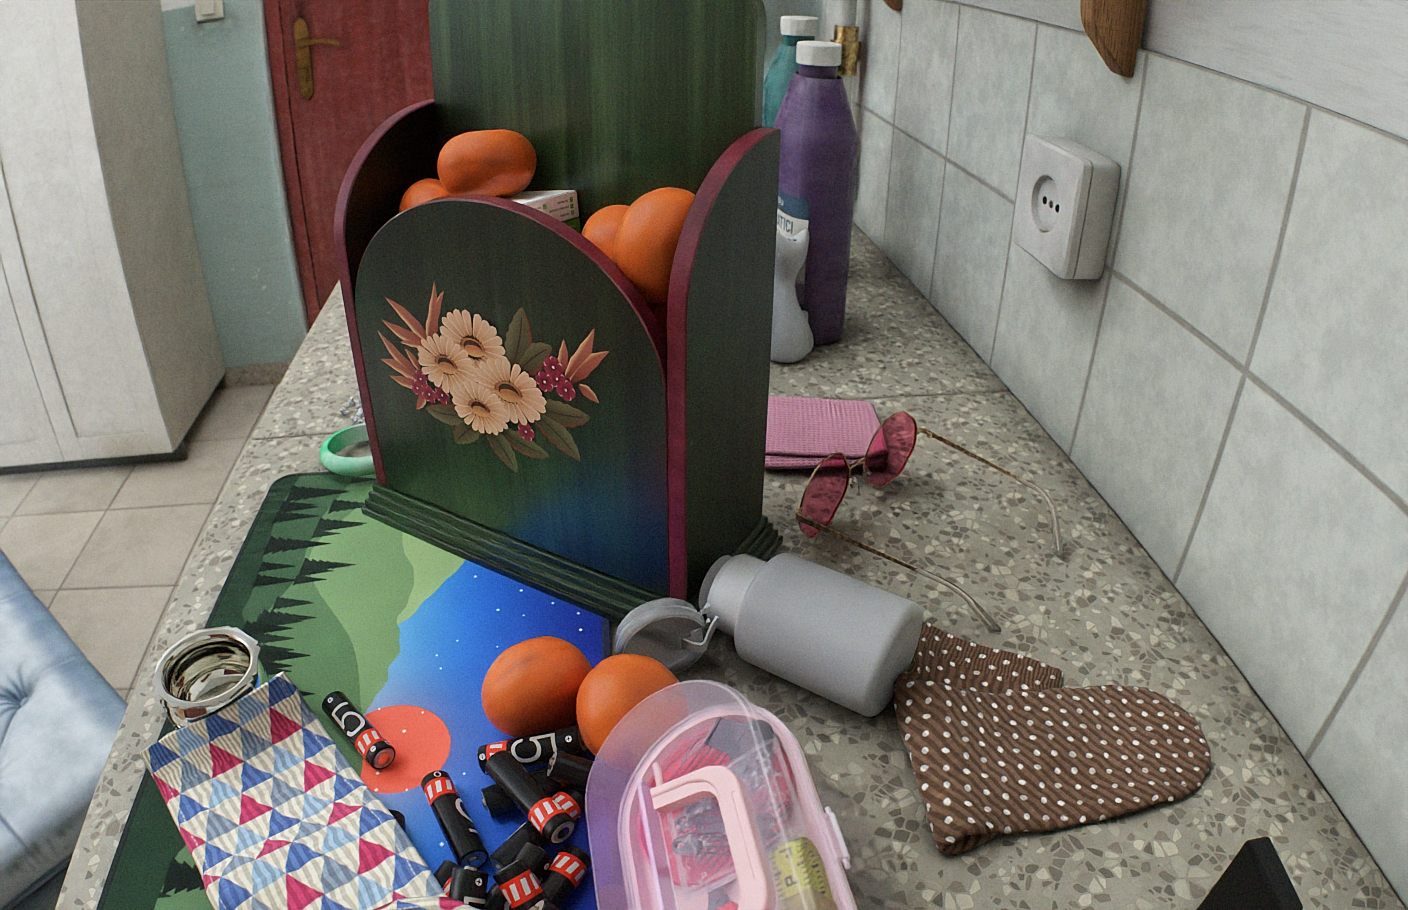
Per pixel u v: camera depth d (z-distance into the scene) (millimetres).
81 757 871
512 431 468
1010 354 725
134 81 1898
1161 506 527
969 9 717
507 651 397
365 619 480
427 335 466
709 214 374
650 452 428
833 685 413
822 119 692
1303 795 374
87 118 1699
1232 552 458
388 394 507
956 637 477
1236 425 449
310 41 2120
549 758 386
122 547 1937
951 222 818
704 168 432
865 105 1022
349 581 507
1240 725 418
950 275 834
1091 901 338
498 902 320
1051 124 614
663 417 413
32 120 1670
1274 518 421
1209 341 467
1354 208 342
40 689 946
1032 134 592
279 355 2624
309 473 604
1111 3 476
